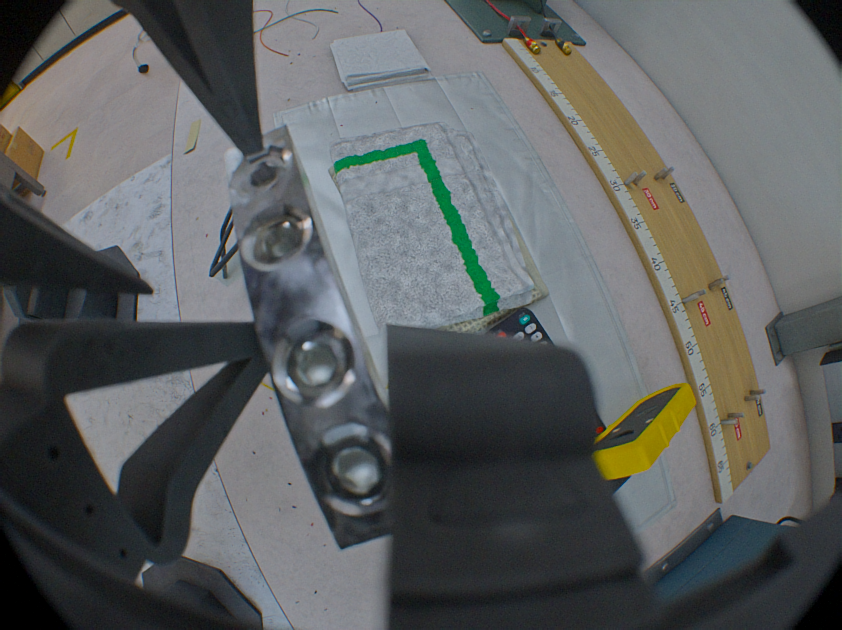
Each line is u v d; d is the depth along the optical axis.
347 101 0.348
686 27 0.324
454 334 0.055
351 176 0.290
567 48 0.395
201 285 0.283
